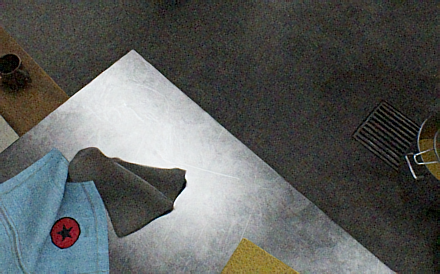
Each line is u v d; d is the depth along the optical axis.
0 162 0.842
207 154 0.853
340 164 2.207
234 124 2.328
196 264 0.744
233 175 0.831
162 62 2.540
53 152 0.840
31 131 0.878
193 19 2.711
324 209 2.085
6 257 0.730
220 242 0.764
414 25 2.692
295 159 2.223
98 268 0.736
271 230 0.775
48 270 0.732
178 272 0.737
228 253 0.754
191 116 0.898
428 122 2.011
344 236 0.769
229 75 2.493
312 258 0.749
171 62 2.540
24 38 2.634
